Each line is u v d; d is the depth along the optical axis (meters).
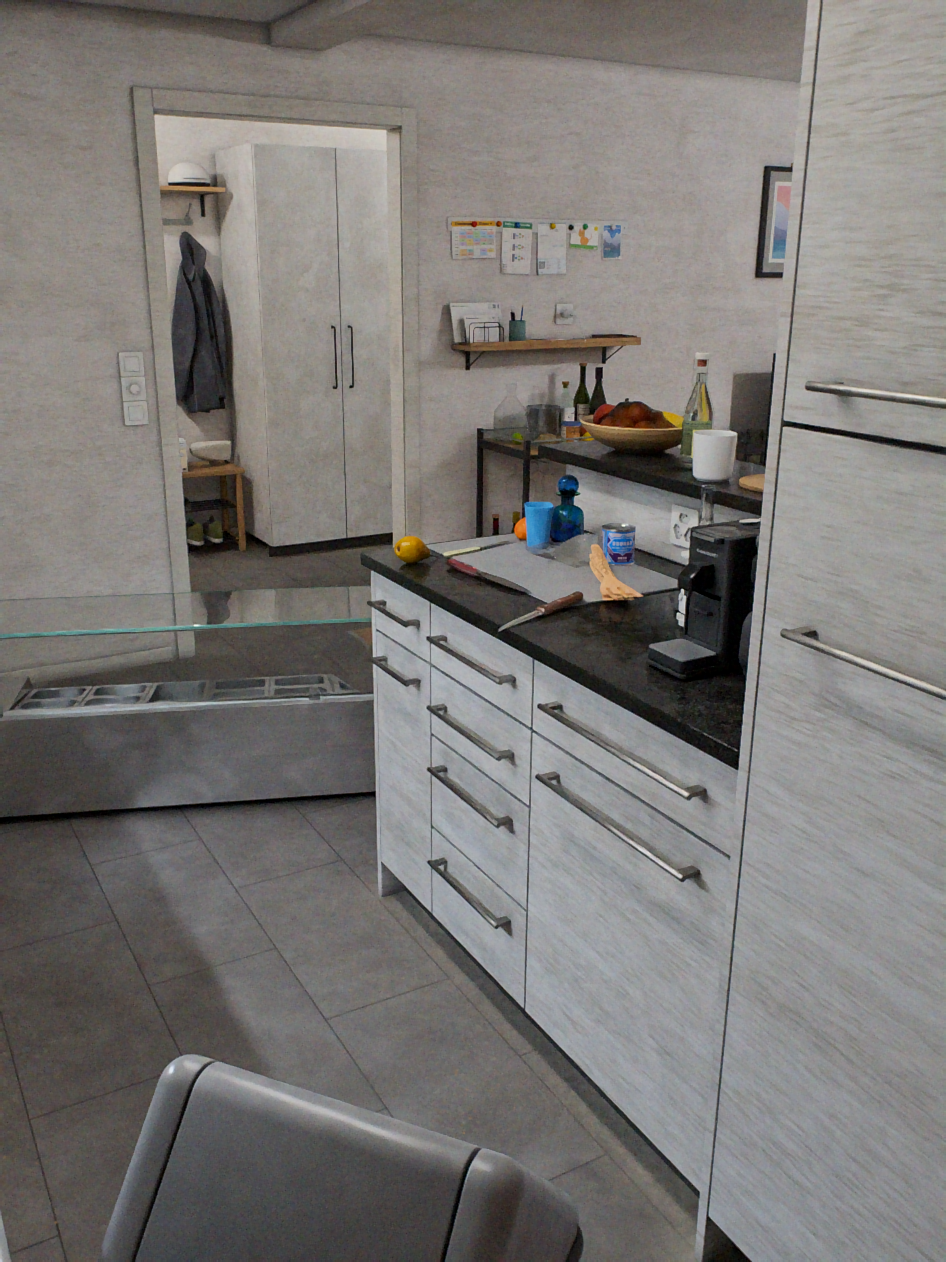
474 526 5.048
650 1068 1.880
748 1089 1.627
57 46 3.714
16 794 3.162
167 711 3.158
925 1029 1.319
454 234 4.598
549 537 2.592
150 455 4.242
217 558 6.049
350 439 6.050
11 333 3.888
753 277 5.438
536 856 2.109
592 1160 2.013
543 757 2.030
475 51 4.428
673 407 5.419
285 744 3.248
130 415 4.153
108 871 2.953
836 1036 1.451
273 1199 0.925
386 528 6.311
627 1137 2.066
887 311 1.211
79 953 2.604
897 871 1.319
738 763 1.539
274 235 5.542
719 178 5.176
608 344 4.926
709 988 1.704
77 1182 1.959
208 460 6.105
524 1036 2.334
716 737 1.577
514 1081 2.206
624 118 4.842
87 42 3.754
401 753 2.587
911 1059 1.345
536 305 4.886
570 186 4.805
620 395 5.244
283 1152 0.938
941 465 1.182
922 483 1.206
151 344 4.130
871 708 1.316
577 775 1.939
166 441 4.245
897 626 1.264
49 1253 1.819
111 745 3.163
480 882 2.332
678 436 2.607
